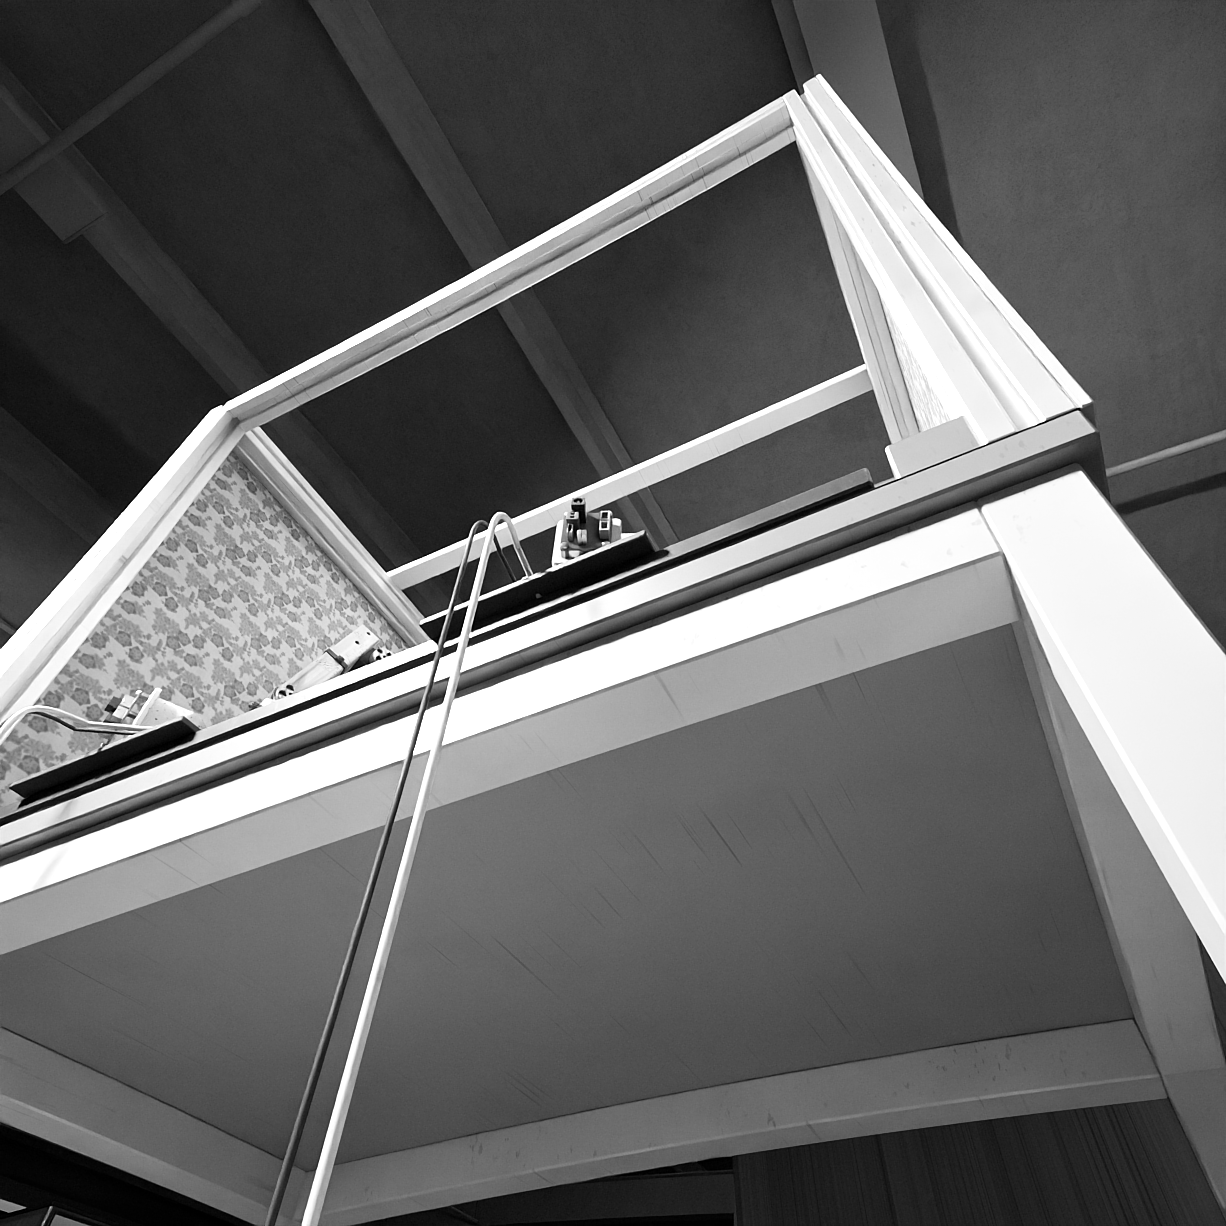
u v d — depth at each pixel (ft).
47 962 2.228
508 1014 2.410
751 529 1.536
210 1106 2.796
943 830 1.839
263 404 4.191
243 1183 2.923
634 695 1.397
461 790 1.562
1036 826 1.821
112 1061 2.587
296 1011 2.402
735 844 1.889
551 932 2.135
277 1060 2.593
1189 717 0.916
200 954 2.208
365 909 0.978
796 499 1.532
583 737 1.465
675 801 1.796
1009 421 1.345
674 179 3.496
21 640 2.974
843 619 1.284
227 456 4.282
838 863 1.926
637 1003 2.360
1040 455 1.262
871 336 3.922
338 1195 3.026
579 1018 2.420
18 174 11.193
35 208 11.942
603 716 1.430
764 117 3.360
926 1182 2.922
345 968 0.926
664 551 1.612
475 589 1.397
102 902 1.802
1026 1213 2.755
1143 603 1.039
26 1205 40.822
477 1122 2.882
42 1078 2.489
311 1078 0.844
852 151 2.583
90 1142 2.599
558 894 2.027
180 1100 2.765
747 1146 2.605
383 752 1.557
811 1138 2.554
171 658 3.553
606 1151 2.694
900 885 1.974
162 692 3.458
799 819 1.827
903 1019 2.378
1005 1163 2.860
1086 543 1.144
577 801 1.801
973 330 1.596
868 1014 2.367
